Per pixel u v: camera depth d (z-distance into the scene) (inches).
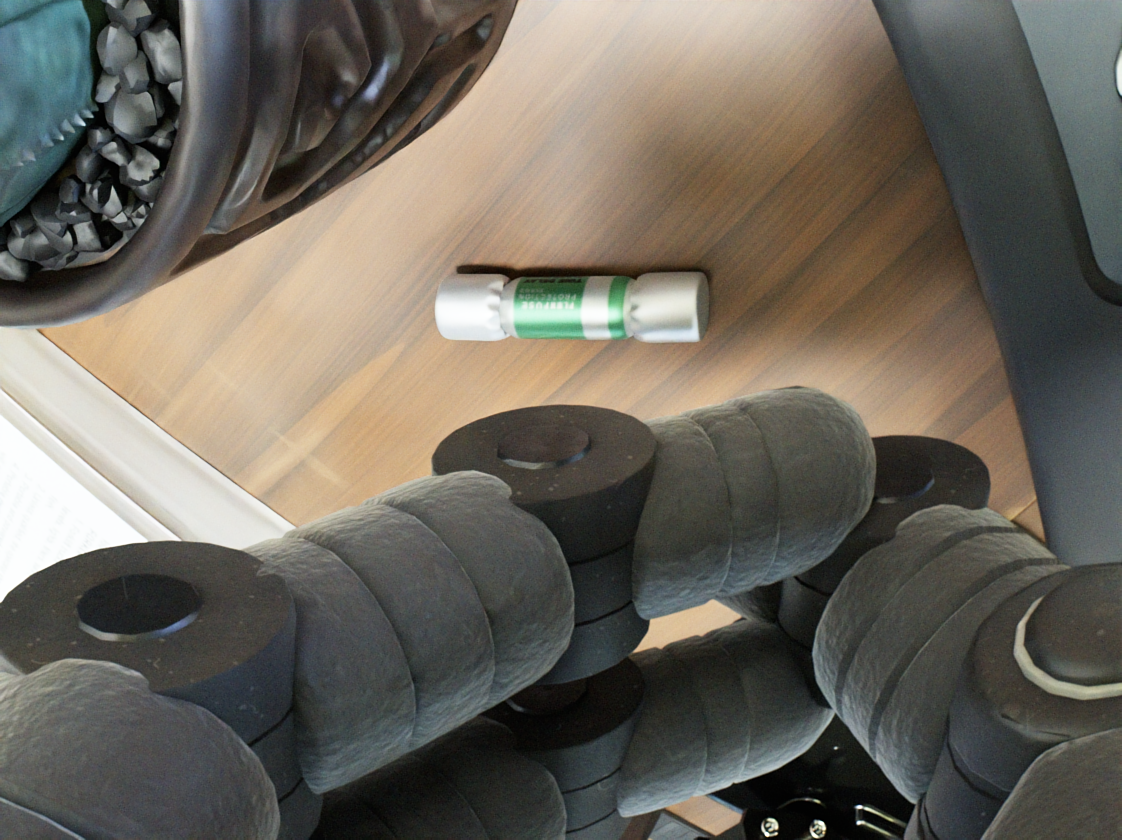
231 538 10.45
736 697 3.83
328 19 5.88
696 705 3.83
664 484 3.69
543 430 4.03
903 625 3.14
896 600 3.27
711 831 9.41
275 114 5.79
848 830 7.66
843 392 7.72
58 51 5.28
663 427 3.93
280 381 10.36
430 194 9.06
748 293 7.94
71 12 5.41
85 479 10.41
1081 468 5.66
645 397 8.58
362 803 3.46
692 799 9.41
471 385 9.36
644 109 8.00
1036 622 2.50
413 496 3.63
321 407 10.21
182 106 5.32
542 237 8.68
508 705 3.99
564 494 3.54
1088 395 5.56
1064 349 5.62
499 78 8.50
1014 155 5.59
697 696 3.88
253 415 10.65
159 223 5.57
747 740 3.75
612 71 8.05
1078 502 5.70
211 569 3.26
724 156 7.78
